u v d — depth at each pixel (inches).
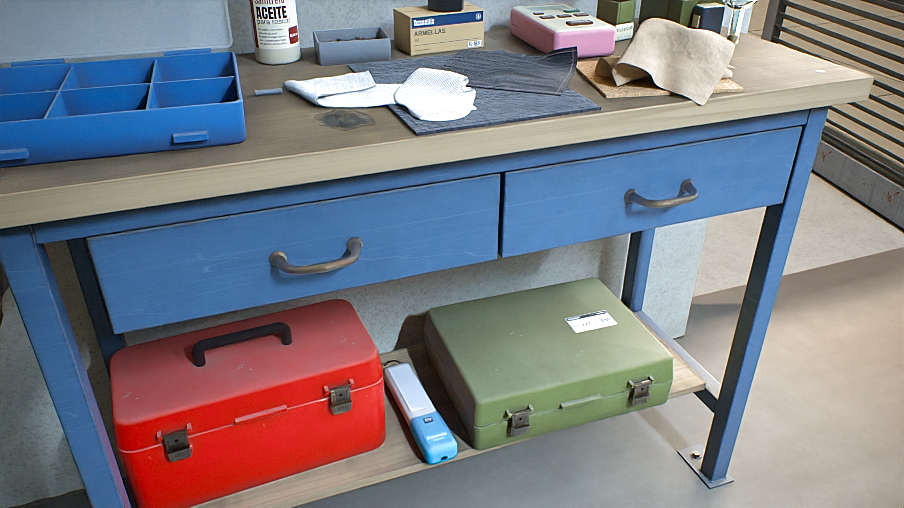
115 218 30.67
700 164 41.28
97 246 31.05
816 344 74.25
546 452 61.25
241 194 32.17
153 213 31.15
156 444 42.13
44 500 56.59
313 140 32.45
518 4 51.00
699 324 77.20
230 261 33.64
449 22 44.70
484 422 48.43
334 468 48.50
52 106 30.76
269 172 30.93
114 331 33.26
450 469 59.59
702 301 80.98
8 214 27.95
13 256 29.91
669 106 36.94
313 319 49.69
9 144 29.16
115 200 29.16
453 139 33.37
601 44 43.83
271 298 35.39
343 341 47.56
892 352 73.15
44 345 32.27
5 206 27.77
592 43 43.61
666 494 57.41
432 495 57.26
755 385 68.73
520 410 49.06
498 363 51.21
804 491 57.71
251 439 44.86
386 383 55.21
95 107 33.38
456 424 52.13
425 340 58.15
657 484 58.28
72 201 28.58
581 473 59.26
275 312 50.47
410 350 59.53
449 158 33.78
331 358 46.03
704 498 57.07
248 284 34.56
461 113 34.77
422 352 59.30
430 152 33.26
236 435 44.22
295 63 43.14
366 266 36.48
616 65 37.93
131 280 32.34
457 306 57.32
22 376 51.09
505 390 48.74
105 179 28.78
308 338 47.83
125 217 30.80
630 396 52.06
